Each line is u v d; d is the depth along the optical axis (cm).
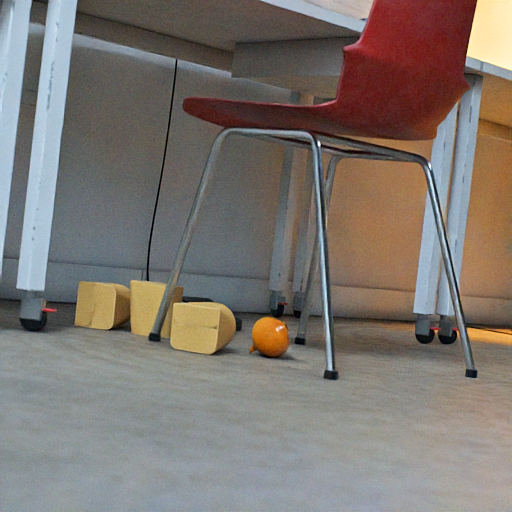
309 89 314.4
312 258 256.6
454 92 228.3
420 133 229.2
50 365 174.3
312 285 257.7
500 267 441.0
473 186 424.3
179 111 325.7
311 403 165.8
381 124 218.7
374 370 221.9
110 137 310.2
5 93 211.4
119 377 169.9
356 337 300.1
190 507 95.0
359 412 162.2
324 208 206.4
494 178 433.0
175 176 326.8
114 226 313.7
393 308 396.5
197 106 231.7
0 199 212.7
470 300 427.0
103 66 306.5
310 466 118.6
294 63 289.3
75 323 242.8
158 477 105.1
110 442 119.1
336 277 377.1
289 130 214.4
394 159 240.2
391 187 392.2
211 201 337.0
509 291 446.6
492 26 350.1
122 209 315.1
